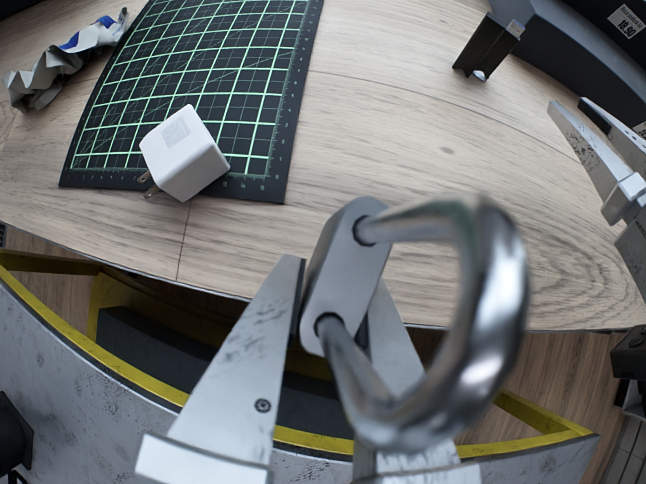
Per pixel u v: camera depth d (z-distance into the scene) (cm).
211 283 17.5
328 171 18.8
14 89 13.3
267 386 5.9
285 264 9.7
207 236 17.8
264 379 6.1
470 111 20.1
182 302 59.3
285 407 46.9
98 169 17.6
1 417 12.6
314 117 19.2
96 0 20.8
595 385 81.6
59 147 17.9
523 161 19.9
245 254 17.8
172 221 17.8
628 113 18.9
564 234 19.4
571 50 16.5
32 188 17.2
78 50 15.0
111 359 20.7
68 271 45.0
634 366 8.5
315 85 19.6
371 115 19.5
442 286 18.2
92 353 19.4
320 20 20.6
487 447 21.5
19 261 29.1
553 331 18.2
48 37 19.8
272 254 17.9
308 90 19.5
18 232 75.8
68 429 15.8
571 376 81.8
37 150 17.7
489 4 23.1
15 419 14.1
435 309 18.0
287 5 20.4
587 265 19.3
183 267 17.5
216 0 20.3
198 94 18.8
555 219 19.5
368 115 19.5
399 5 21.5
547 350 82.7
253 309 7.7
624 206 7.6
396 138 19.3
